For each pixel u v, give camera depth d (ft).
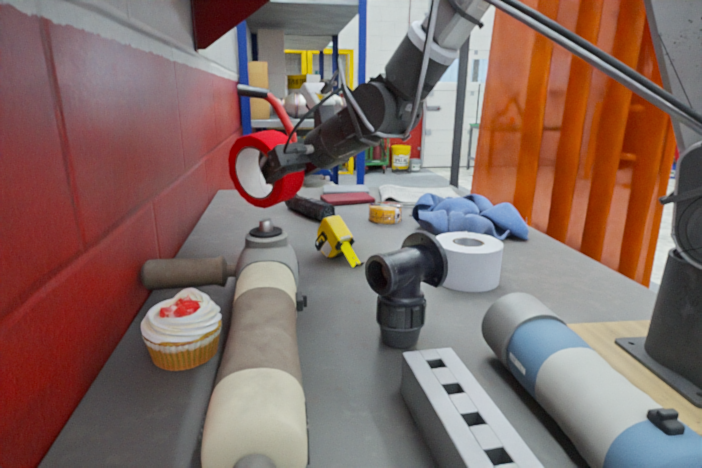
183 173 2.383
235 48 5.510
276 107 4.362
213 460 0.779
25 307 0.905
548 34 0.802
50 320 0.998
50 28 1.046
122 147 1.488
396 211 2.660
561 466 0.927
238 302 1.257
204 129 3.082
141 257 1.641
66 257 1.082
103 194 1.317
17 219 0.889
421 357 1.100
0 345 0.823
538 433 1.018
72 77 1.148
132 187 1.572
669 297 1.132
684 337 1.103
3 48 0.865
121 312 1.425
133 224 1.568
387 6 21.719
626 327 1.378
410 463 0.931
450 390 1.010
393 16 21.894
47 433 0.969
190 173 2.563
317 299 1.679
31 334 0.923
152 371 1.234
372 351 1.340
